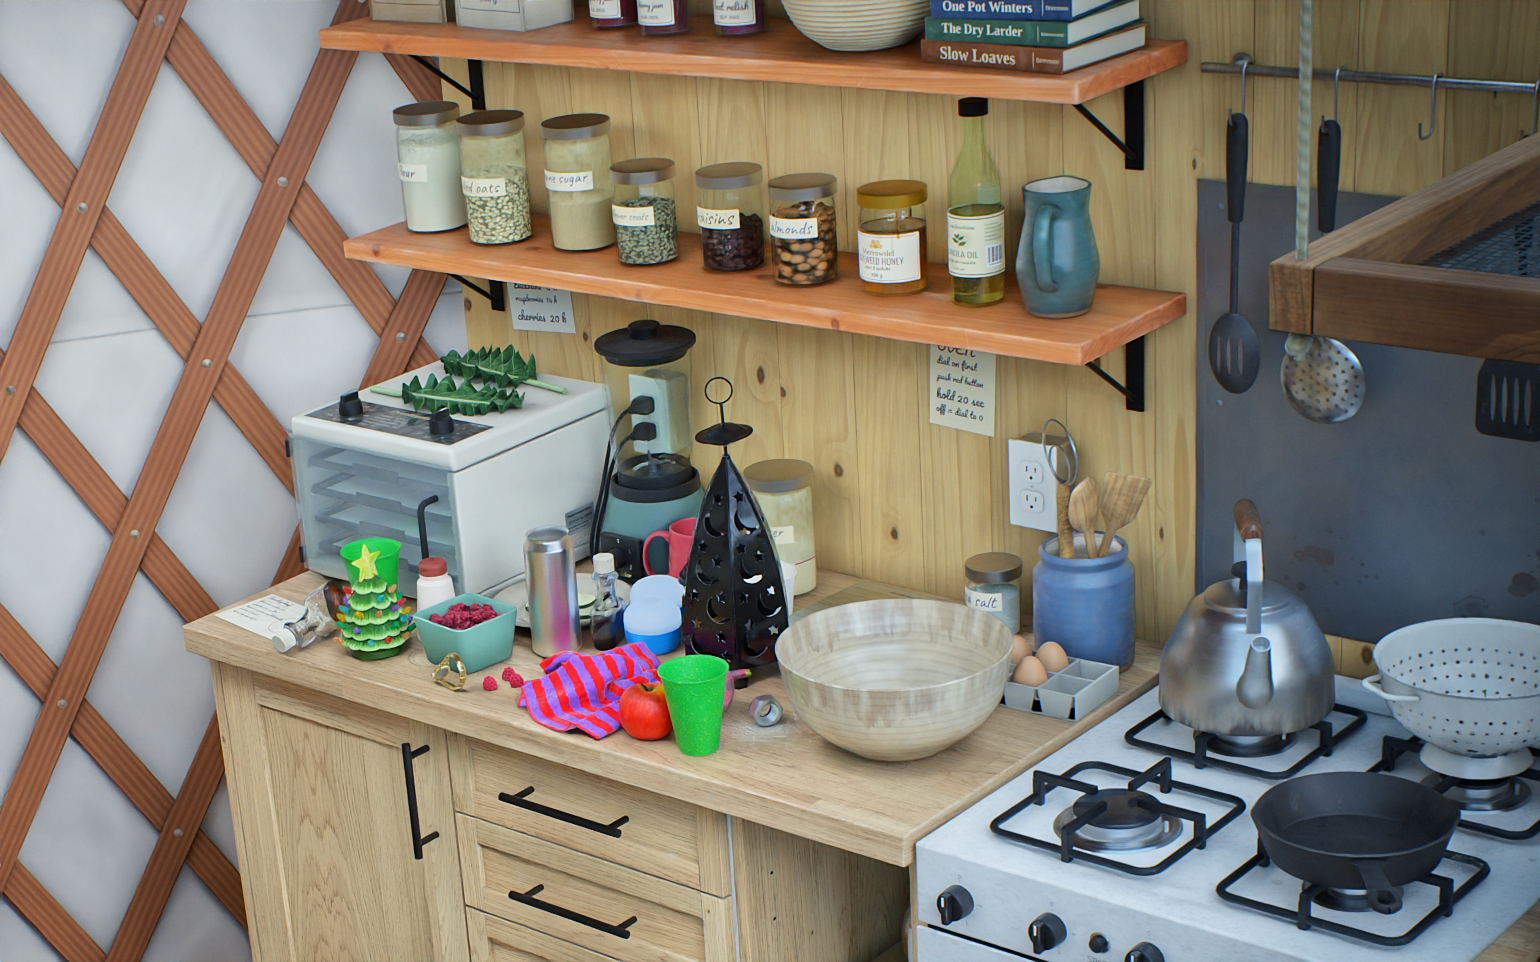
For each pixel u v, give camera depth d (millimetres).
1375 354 3150
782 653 3288
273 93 4154
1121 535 3482
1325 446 3235
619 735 3397
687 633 3503
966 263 3303
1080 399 3454
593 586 3832
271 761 3935
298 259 4253
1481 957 2709
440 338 4315
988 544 3633
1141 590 3490
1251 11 3112
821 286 3481
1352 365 3106
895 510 3723
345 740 3797
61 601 4402
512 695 3544
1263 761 3183
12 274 4197
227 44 4119
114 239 4176
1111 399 3422
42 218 4176
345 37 3804
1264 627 3126
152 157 4169
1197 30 3166
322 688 3713
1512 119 2946
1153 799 3067
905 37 3284
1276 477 3295
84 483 4310
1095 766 3186
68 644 4430
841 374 3706
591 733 3387
